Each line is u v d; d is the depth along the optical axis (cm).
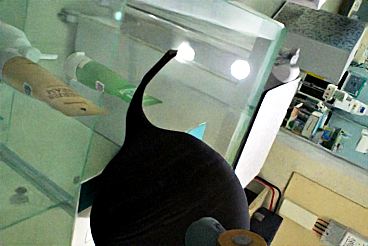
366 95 666.6
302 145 175.0
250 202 178.7
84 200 19.2
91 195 19.6
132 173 16.0
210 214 15.3
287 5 346.5
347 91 628.9
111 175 16.7
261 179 182.7
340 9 675.1
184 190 15.3
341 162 169.2
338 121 712.9
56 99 31.3
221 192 16.0
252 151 112.0
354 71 684.2
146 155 16.4
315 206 174.7
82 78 42.9
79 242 20.8
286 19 335.5
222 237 10.7
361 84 618.3
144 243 14.8
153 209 14.9
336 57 311.9
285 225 184.3
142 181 15.6
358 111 628.9
